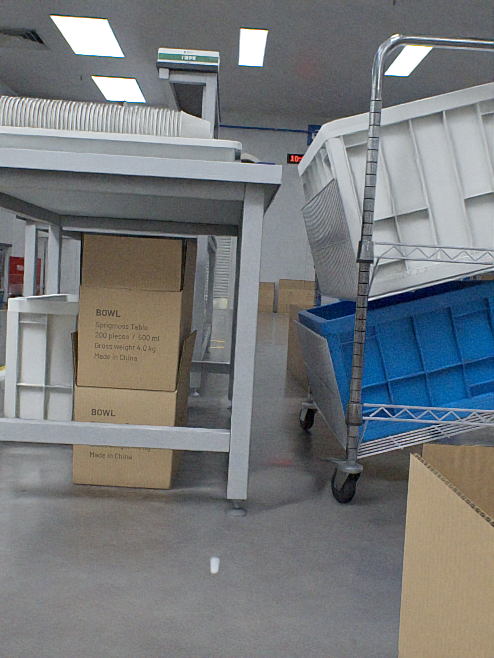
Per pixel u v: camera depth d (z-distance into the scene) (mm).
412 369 1679
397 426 1662
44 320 1934
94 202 2013
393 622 1017
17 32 7958
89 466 1580
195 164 1347
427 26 7029
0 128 1382
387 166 1584
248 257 1392
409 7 6582
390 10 6679
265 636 955
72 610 997
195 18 7182
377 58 1468
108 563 1164
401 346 1675
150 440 1416
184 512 1438
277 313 10733
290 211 11104
